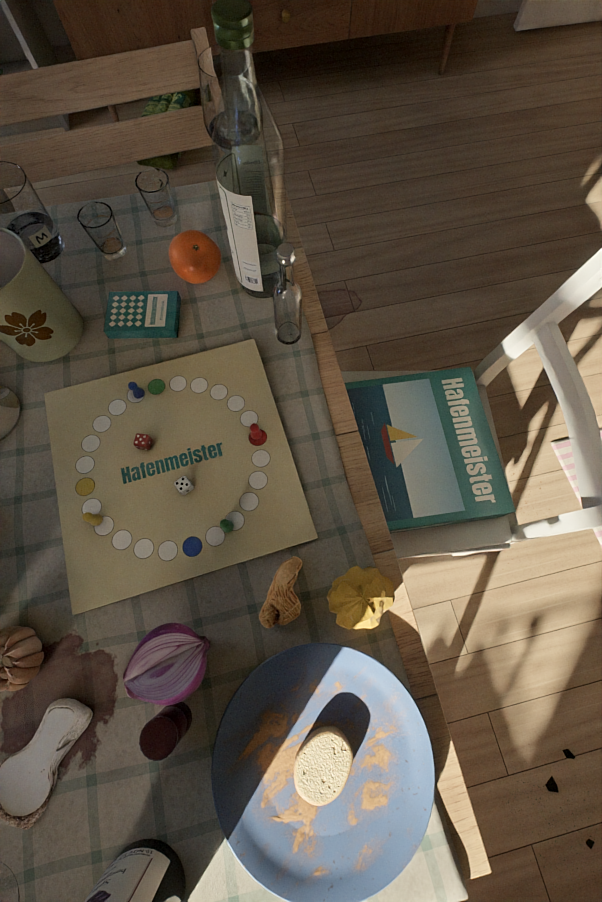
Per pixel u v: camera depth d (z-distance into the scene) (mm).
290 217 605
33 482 475
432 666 1092
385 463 731
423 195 1621
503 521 763
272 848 360
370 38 1932
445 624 1125
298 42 1581
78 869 363
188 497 466
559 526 640
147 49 628
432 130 1738
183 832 372
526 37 1940
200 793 382
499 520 763
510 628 1123
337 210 1594
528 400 1341
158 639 370
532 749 1034
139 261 576
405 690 392
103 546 448
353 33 1594
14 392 510
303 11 1499
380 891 346
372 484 477
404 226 1571
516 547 1192
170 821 375
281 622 415
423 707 406
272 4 1462
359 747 387
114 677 412
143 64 638
